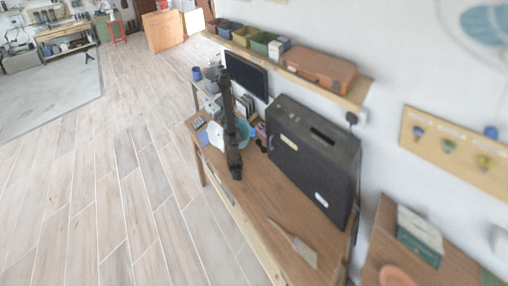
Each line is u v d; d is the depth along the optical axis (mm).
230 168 986
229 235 1251
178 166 1724
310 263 689
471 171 534
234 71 1360
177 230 1309
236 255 1164
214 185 1388
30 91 3270
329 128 837
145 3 5525
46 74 3802
